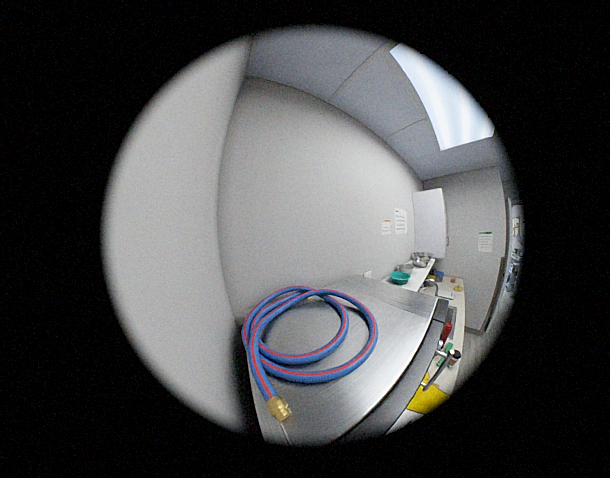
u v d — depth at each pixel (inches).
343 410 2.28
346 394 3.09
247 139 12.06
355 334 7.40
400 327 6.91
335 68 10.55
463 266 39.78
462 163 29.43
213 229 9.69
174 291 2.95
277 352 5.62
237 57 3.90
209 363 3.20
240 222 12.41
